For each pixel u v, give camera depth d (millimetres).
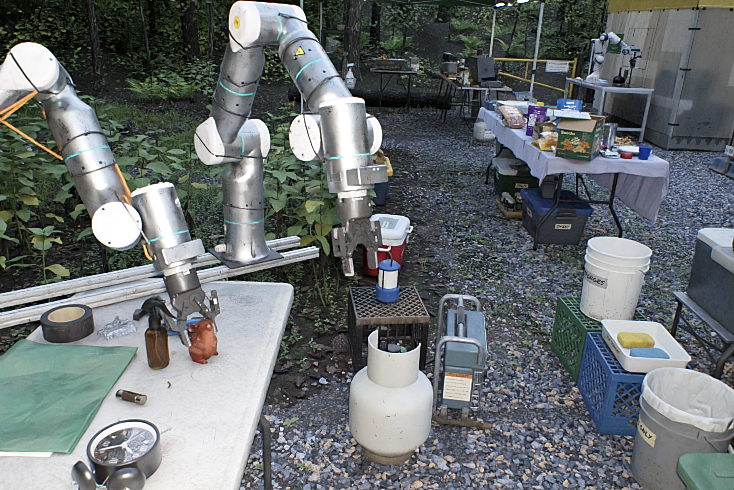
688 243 4535
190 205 4787
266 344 1437
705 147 8180
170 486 988
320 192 3101
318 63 1381
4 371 1246
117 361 1323
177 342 1428
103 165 1356
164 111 9815
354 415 2067
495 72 8090
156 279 1766
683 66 7824
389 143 7953
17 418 1133
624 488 2048
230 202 1779
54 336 1397
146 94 10956
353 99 1191
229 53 1500
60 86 1334
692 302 2751
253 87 1570
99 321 1511
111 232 1262
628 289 2536
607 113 10229
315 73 1372
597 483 2070
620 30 9808
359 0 10088
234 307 1613
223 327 1506
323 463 2110
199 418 1159
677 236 4693
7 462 1027
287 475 2050
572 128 3571
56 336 1397
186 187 5244
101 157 1357
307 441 2215
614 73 9966
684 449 1904
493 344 2966
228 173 1767
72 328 1402
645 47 8884
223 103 1584
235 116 1610
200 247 1323
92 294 1587
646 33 8888
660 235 4693
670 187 6202
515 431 2327
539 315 3284
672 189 6102
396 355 1963
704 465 1724
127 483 936
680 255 4240
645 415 2004
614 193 4083
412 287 2896
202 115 9374
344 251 1212
